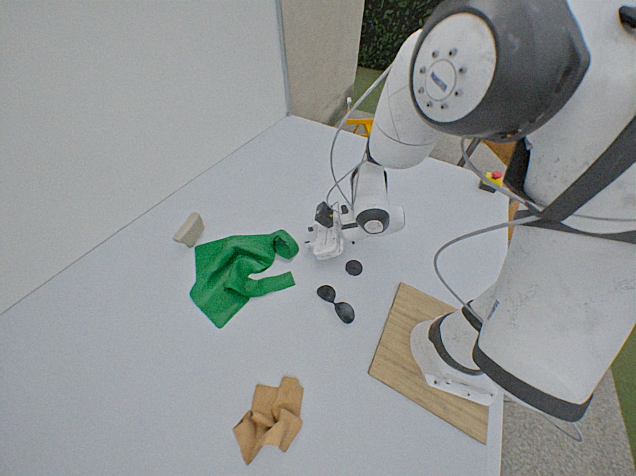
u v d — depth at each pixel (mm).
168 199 861
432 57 153
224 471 420
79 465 415
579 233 171
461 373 442
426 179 999
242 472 421
